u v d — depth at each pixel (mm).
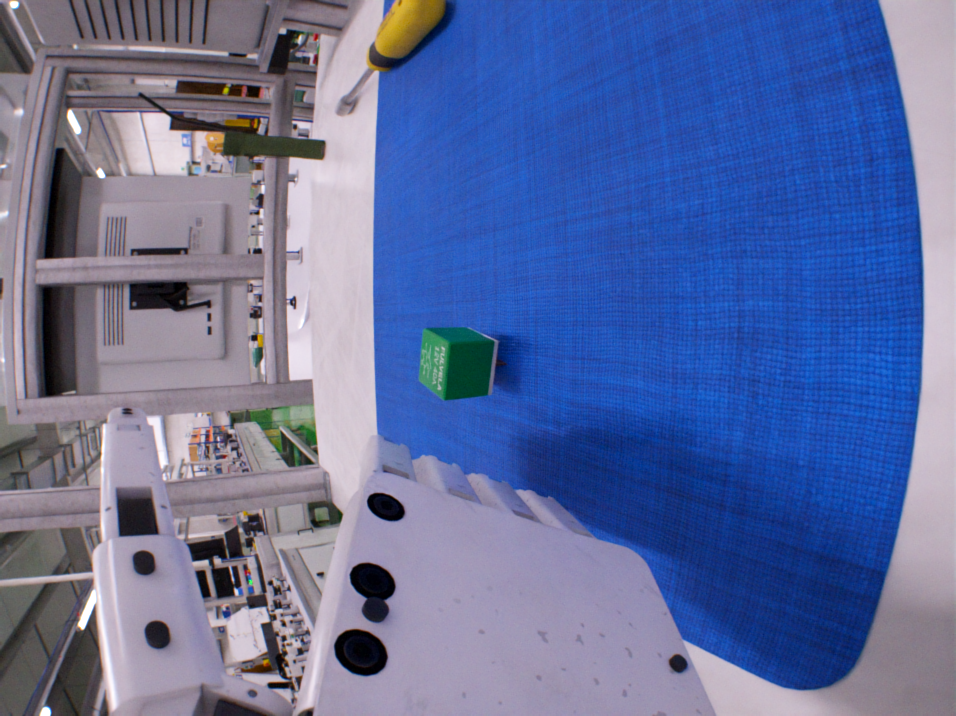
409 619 68
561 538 109
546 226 189
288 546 2615
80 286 641
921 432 76
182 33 412
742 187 114
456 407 262
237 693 50
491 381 210
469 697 58
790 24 90
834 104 86
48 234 555
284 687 1798
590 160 164
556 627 80
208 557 2785
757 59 101
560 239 183
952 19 57
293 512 3051
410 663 60
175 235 714
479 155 229
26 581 1932
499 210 217
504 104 208
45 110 509
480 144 228
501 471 226
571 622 82
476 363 202
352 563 74
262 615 4892
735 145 113
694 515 133
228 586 2865
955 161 64
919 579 73
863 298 87
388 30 262
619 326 159
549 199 186
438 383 202
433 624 69
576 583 95
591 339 171
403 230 314
